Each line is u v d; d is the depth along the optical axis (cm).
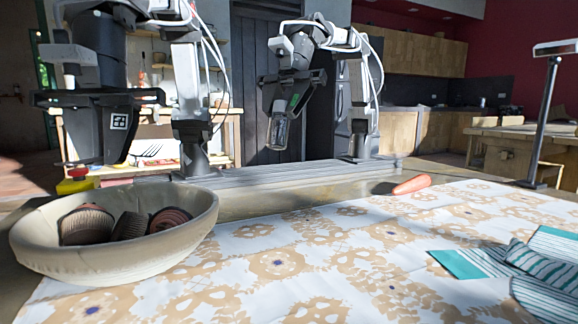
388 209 61.4
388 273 38.2
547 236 49.1
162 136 314.5
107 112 33.8
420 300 33.0
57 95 34.0
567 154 240.6
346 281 36.4
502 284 36.0
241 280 36.4
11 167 391.7
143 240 29.8
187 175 72.9
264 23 348.4
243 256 41.8
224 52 327.8
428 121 514.0
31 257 28.1
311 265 39.9
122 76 34.8
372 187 77.7
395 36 469.2
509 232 50.9
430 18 528.2
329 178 86.6
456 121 537.5
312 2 366.3
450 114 545.5
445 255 42.4
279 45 49.9
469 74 562.7
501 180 86.5
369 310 31.3
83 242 38.3
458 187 78.4
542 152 216.8
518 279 36.9
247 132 363.6
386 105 533.4
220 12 317.6
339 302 32.5
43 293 33.5
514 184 81.3
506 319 30.2
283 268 39.1
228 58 331.2
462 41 569.6
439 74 536.8
